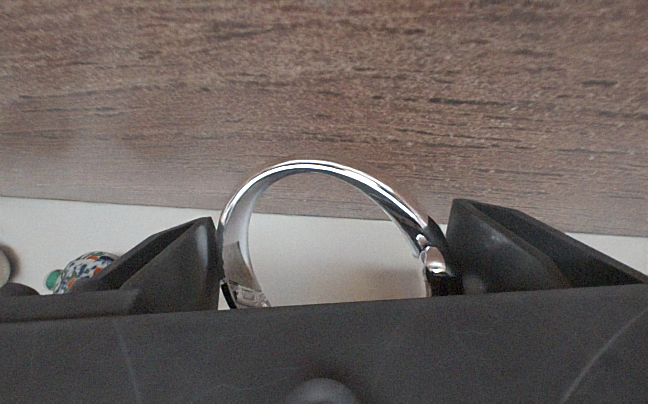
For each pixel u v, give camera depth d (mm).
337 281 218
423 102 108
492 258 71
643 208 168
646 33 77
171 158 169
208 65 102
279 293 220
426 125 120
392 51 89
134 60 103
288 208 226
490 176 152
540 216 193
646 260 202
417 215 85
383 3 77
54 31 95
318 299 216
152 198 236
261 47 93
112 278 75
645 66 86
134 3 83
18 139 166
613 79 91
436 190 173
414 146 134
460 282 75
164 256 68
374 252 222
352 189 183
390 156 144
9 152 183
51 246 251
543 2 72
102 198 249
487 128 118
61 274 219
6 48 104
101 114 135
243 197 102
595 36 79
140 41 95
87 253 225
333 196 196
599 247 208
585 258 69
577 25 77
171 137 148
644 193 152
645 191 150
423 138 128
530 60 88
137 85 115
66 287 212
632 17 74
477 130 119
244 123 131
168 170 184
